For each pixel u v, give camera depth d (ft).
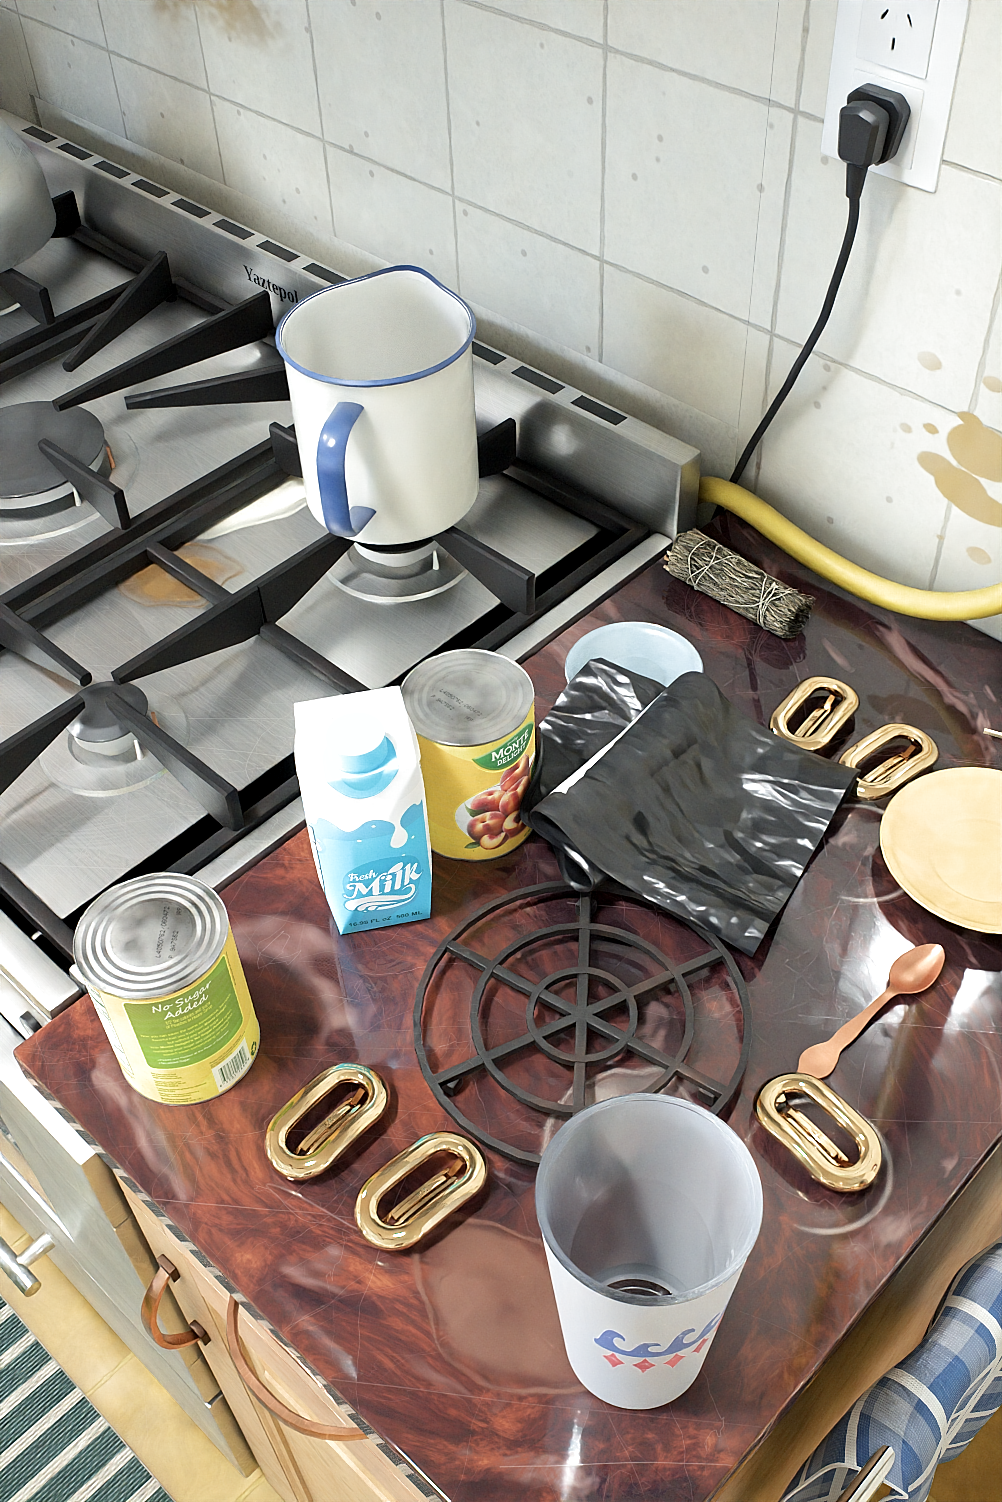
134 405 3.792
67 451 3.750
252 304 4.096
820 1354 2.208
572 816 2.723
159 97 4.349
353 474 3.195
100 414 4.034
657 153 3.149
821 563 3.324
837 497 3.345
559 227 3.485
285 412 4.010
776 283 3.122
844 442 3.238
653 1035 2.593
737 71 2.889
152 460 3.880
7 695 3.296
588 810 2.745
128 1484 4.865
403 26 3.469
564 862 2.757
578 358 3.724
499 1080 2.487
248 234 4.155
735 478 3.487
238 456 3.785
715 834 2.868
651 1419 2.150
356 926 2.745
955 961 2.677
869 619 3.303
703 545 3.327
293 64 3.831
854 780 2.914
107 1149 2.477
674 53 2.970
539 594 3.469
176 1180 2.433
